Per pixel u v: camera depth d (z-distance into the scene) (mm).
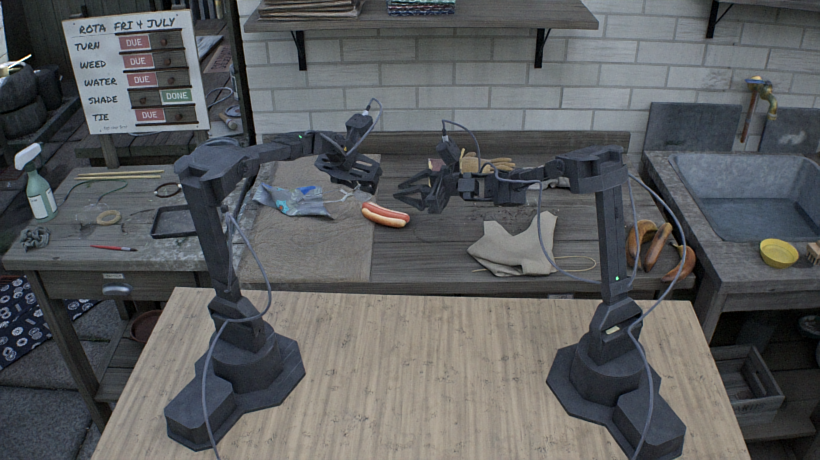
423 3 1509
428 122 1936
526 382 1166
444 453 1041
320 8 1496
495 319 1308
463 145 1922
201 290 1391
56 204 1800
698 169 1921
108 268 1590
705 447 1026
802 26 1734
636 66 1827
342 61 1829
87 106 1832
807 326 2220
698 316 1562
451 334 1274
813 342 2165
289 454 1041
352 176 1312
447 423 1093
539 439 1060
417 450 1047
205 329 1289
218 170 923
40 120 4010
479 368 1198
